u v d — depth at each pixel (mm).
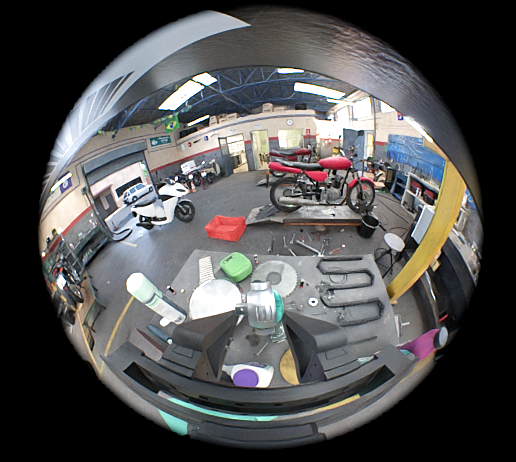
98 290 1066
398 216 1848
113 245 2467
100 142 1630
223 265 476
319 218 1937
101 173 2162
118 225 3946
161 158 5270
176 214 2562
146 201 2313
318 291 385
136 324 831
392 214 1942
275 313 86
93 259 1933
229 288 329
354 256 451
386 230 1622
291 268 477
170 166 6030
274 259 536
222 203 3340
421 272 187
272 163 1735
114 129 1921
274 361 227
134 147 3276
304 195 1903
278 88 4924
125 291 1213
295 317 85
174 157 6194
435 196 958
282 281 437
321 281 414
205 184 5743
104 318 675
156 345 214
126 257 1927
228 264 475
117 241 2585
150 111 2949
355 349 195
